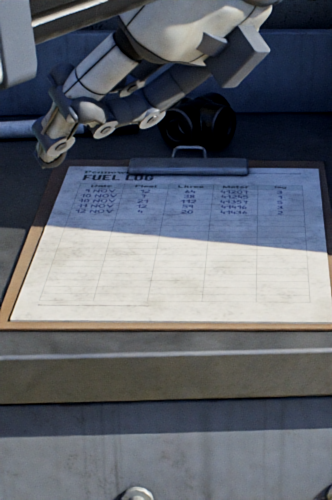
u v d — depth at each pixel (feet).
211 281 3.028
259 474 2.957
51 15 1.643
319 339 2.821
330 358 2.793
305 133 4.031
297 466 2.959
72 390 2.760
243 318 2.865
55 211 3.378
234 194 3.518
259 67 4.126
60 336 2.797
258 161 3.767
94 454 2.888
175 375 2.771
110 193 3.500
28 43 1.587
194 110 3.834
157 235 3.257
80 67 2.354
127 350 2.751
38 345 2.758
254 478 2.961
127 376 2.760
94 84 2.348
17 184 3.584
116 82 2.361
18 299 2.916
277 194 3.527
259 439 2.917
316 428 2.920
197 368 2.769
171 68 2.489
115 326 2.825
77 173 3.628
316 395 2.834
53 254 3.138
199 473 2.939
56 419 2.839
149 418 2.863
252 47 2.299
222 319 2.858
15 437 2.848
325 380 2.816
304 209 3.437
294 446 2.935
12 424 2.833
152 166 3.622
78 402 2.833
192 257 3.145
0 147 3.849
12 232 3.288
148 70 2.509
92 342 2.778
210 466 2.934
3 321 2.830
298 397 2.884
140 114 2.483
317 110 4.209
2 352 2.726
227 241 3.236
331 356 2.791
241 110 4.182
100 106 2.384
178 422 2.875
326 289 3.008
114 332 2.821
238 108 4.178
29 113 4.109
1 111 4.096
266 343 2.797
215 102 3.913
